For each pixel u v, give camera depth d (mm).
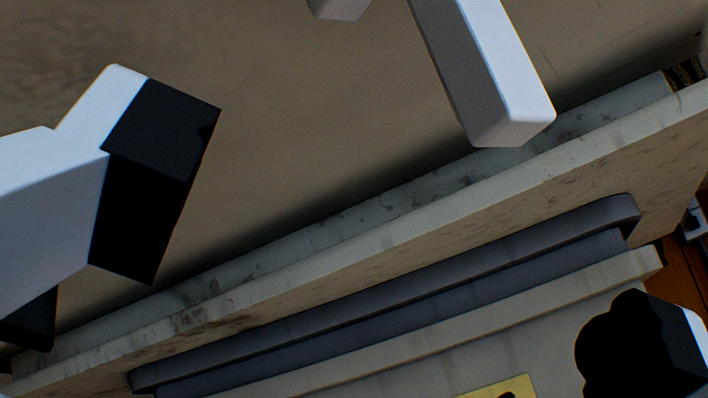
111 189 56
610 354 86
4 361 593
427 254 425
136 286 473
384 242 378
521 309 430
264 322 489
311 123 304
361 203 440
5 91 202
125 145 55
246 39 224
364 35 245
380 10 232
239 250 463
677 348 76
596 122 379
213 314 428
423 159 397
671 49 343
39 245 52
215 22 209
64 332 546
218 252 453
